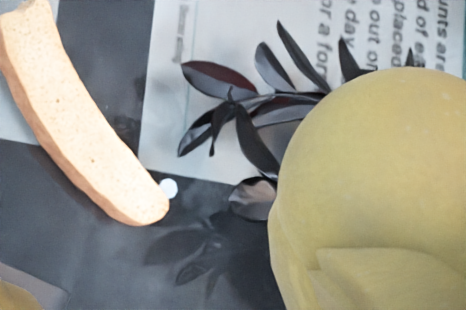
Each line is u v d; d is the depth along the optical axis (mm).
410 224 59
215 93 496
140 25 525
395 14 629
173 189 524
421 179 60
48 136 463
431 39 646
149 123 521
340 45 525
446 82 65
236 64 556
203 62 499
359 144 62
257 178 483
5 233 471
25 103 460
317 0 594
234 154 549
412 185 60
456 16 661
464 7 667
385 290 55
